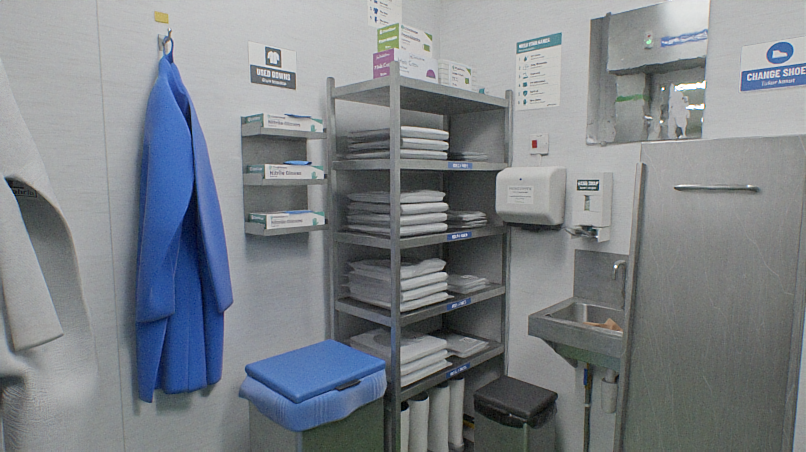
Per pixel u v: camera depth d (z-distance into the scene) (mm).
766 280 816
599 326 1627
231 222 1626
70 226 1292
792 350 771
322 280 1923
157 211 1305
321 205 1894
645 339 948
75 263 1250
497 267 2204
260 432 1544
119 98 1357
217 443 1642
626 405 969
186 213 1441
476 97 1884
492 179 2189
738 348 840
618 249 1809
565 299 1976
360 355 1666
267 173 1567
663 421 920
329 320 1962
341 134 1943
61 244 1233
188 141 1349
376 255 2132
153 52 1413
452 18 2286
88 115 1305
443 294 1852
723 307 858
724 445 850
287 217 1633
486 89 2045
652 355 938
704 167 886
